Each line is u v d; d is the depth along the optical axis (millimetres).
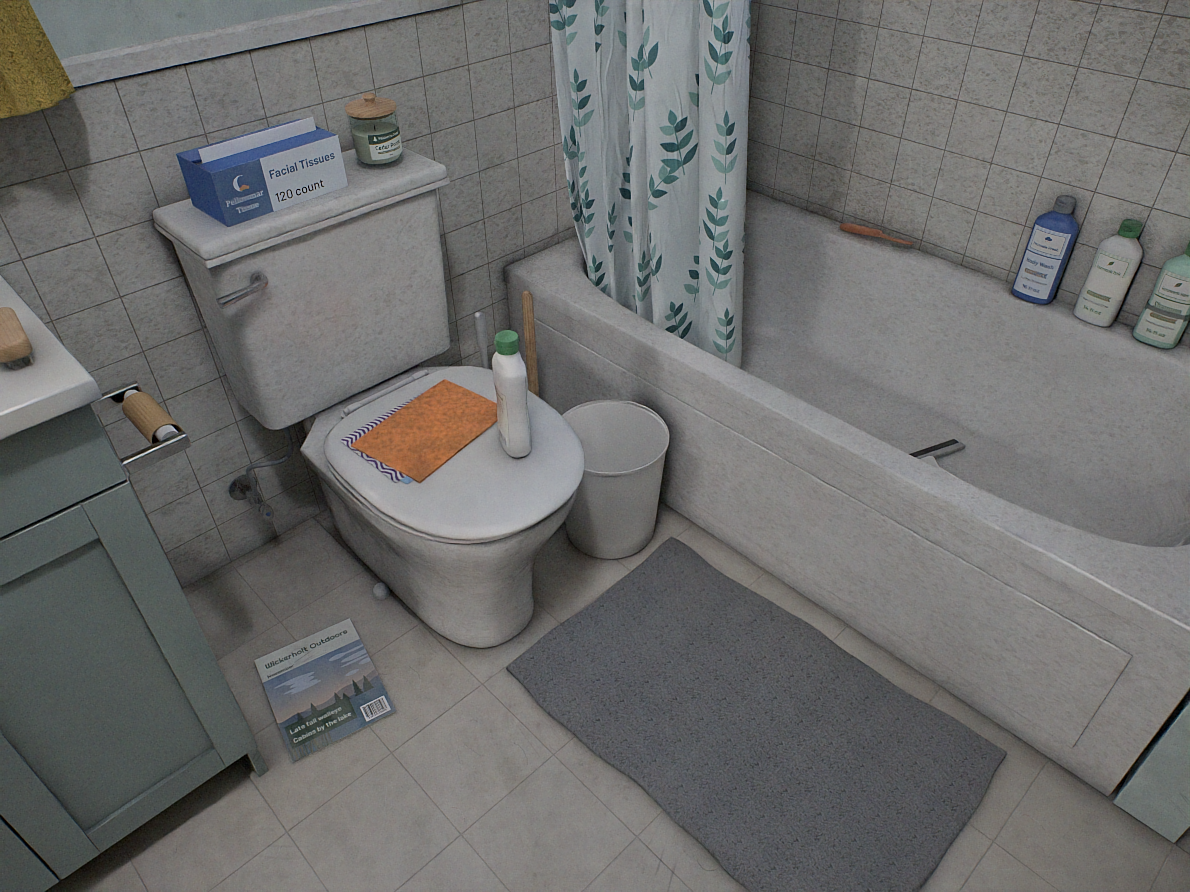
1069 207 1689
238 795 1414
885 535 1483
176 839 1358
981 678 1471
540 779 1429
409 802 1401
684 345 1708
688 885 1294
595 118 1750
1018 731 1470
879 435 1994
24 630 1003
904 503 1423
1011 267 1878
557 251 2032
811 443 1512
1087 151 1663
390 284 1533
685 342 1718
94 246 1343
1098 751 1364
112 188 1323
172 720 1228
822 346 2226
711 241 1648
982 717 1510
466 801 1401
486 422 1456
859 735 1479
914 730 1483
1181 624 1160
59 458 930
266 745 1484
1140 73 1542
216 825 1375
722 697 1541
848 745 1464
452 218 1814
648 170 1598
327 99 1500
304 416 1540
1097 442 1810
